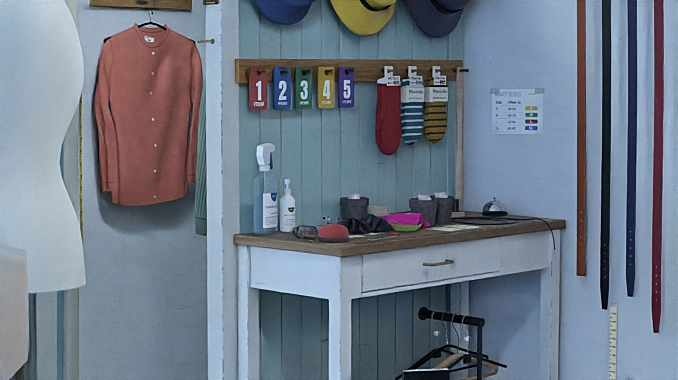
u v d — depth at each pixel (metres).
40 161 2.952
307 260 4.177
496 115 4.997
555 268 4.784
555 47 4.813
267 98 4.438
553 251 4.771
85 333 5.357
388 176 4.839
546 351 4.803
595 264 4.753
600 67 4.696
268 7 4.343
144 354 5.555
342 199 4.596
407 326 4.947
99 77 5.260
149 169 5.435
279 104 4.408
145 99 5.411
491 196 5.033
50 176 2.971
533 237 4.711
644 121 4.595
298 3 4.328
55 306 4.959
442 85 4.909
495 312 5.050
